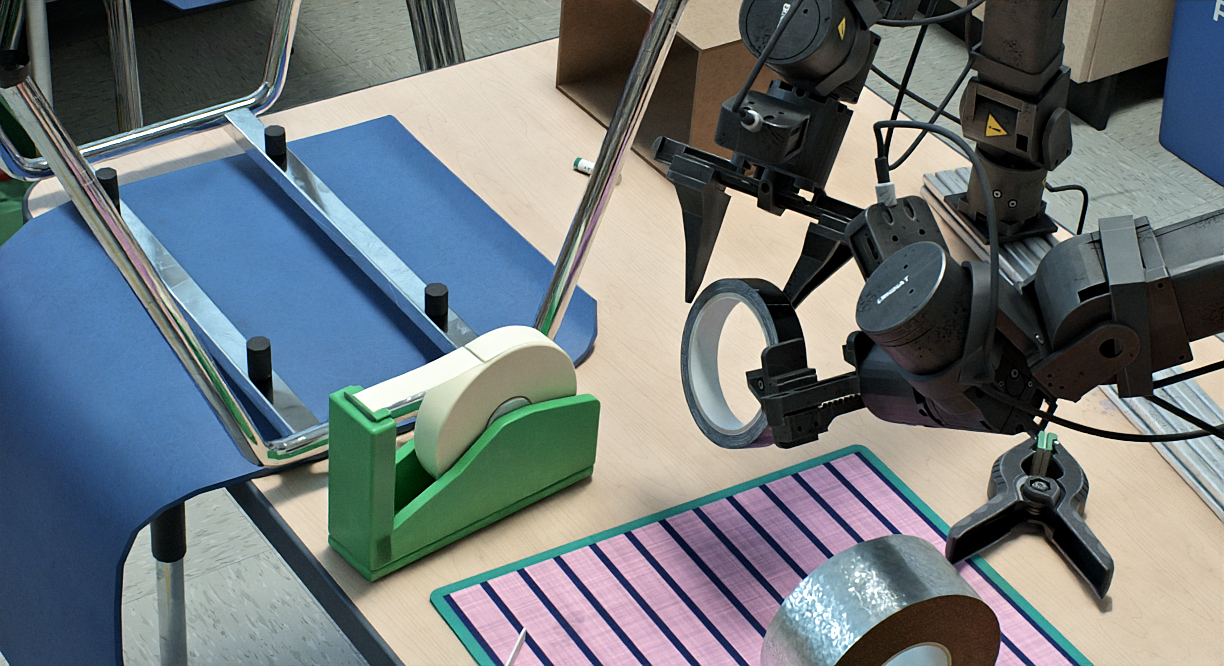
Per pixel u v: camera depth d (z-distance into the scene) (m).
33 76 2.816
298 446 1.590
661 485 1.652
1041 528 1.640
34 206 1.873
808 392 1.344
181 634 2.132
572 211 1.930
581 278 1.852
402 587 1.545
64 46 3.501
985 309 1.246
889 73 3.637
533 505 1.623
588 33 2.075
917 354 1.254
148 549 2.615
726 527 1.616
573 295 1.784
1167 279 1.228
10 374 1.760
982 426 1.285
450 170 1.903
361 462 1.492
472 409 1.542
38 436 1.724
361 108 2.036
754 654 1.516
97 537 1.666
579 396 1.605
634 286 1.849
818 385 1.359
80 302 1.757
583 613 1.534
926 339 1.246
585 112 2.061
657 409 1.723
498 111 2.051
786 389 1.351
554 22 3.684
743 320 1.823
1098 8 3.381
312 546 1.570
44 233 1.827
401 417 1.631
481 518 1.588
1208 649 1.559
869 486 1.665
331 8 3.663
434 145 1.996
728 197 1.547
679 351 1.783
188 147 1.962
